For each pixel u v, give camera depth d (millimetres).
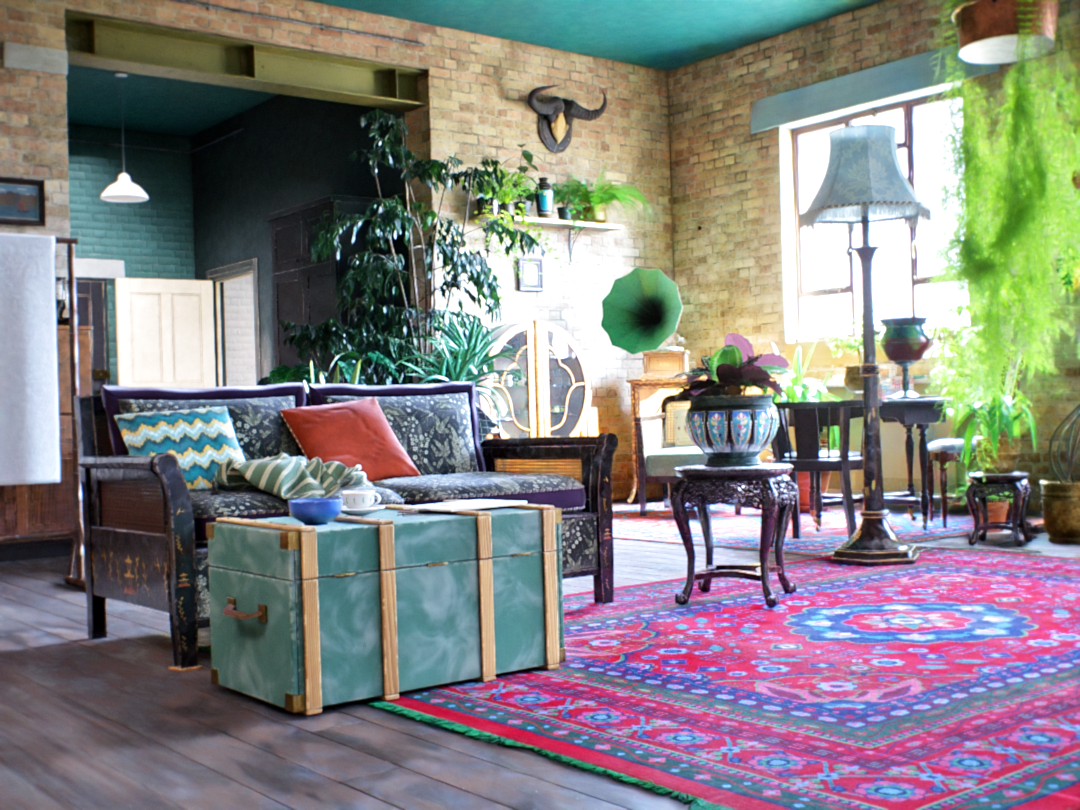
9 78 7302
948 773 2407
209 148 12086
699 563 5866
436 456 4975
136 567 3941
